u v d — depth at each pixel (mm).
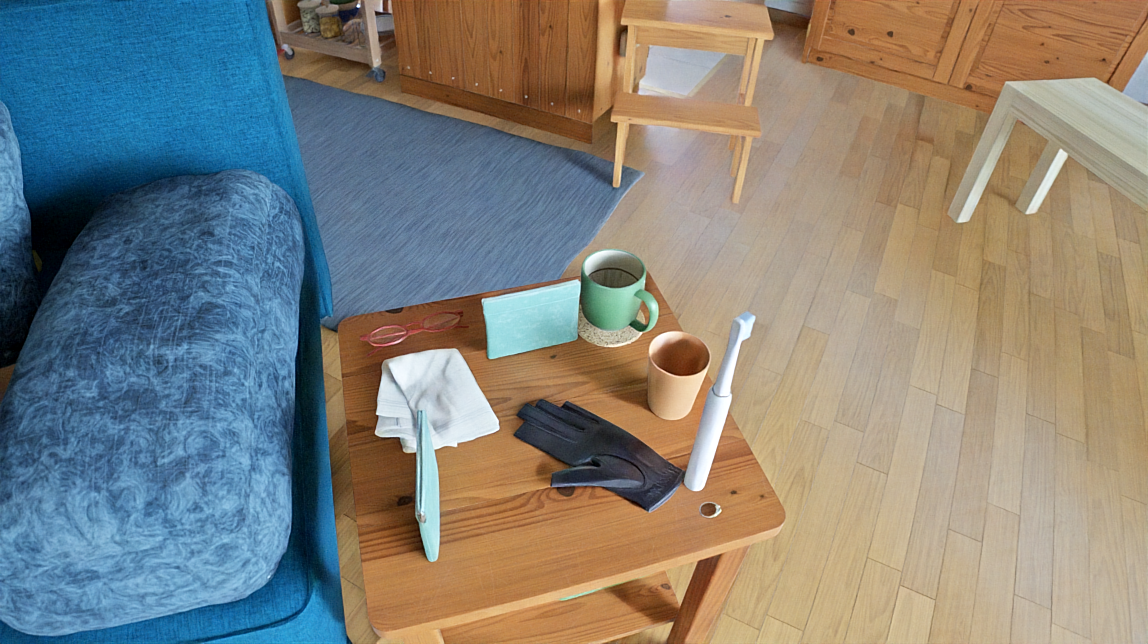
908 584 1191
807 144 2325
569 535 695
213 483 614
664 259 1844
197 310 734
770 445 1416
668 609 990
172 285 756
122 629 673
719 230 1945
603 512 715
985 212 2072
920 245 1930
